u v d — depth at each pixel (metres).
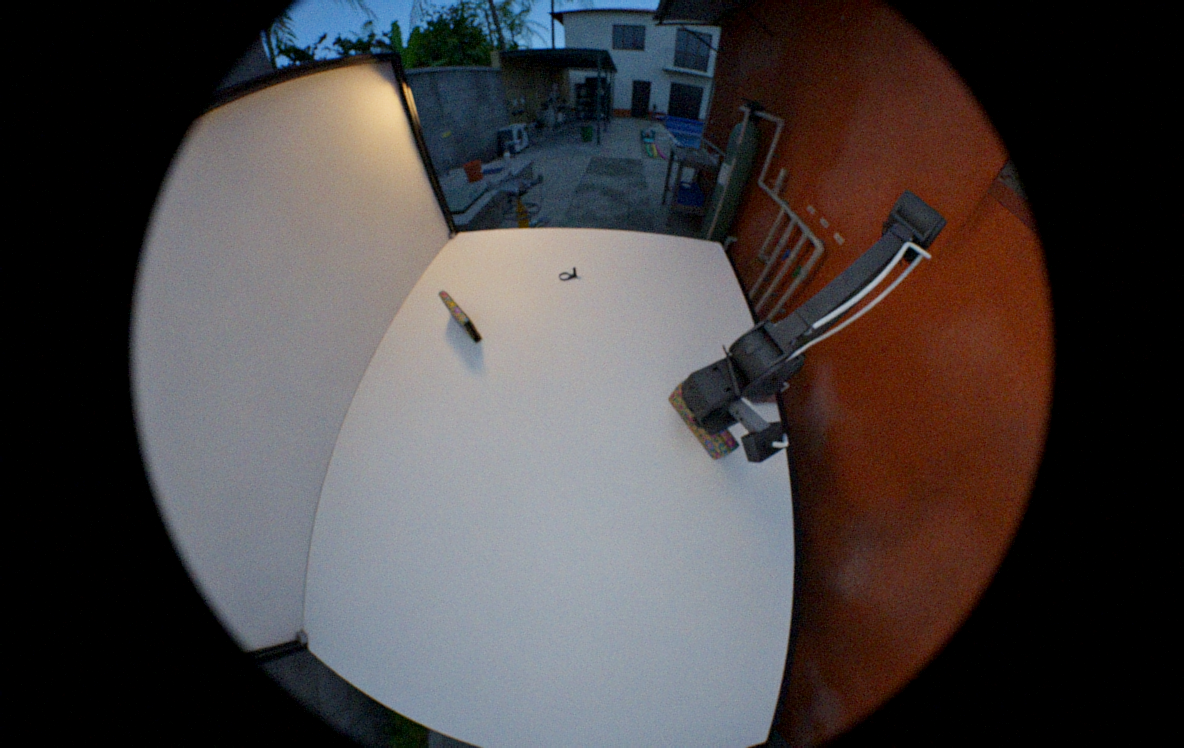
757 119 1.122
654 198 3.100
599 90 3.963
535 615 0.328
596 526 0.440
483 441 0.537
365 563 0.334
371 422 0.543
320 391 0.460
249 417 0.240
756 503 0.444
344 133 0.346
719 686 0.201
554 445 0.537
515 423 0.564
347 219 0.475
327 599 0.243
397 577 0.334
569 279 0.835
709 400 0.331
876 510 0.486
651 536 0.425
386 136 0.494
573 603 0.347
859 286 0.228
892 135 0.353
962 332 0.270
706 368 0.360
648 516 0.449
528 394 0.606
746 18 0.829
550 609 0.338
